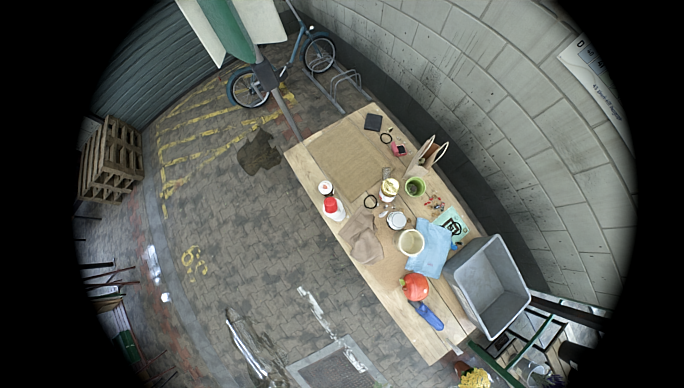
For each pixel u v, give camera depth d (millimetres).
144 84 1422
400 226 648
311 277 1420
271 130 1754
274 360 1227
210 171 1649
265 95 1878
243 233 1501
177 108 1900
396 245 645
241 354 1225
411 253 620
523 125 712
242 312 1329
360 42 1404
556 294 932
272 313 1338
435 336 621
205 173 1644
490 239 573
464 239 719
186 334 1236
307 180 781
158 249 1438
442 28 743
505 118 786
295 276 1420
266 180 1620
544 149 671
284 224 1524
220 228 1509
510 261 558
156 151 1735
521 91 621
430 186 775
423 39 894
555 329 1213
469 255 596
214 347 1225
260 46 2128
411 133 1730
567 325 755
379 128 825
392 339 1291
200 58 1724
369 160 797
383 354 1258
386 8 913
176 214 1536
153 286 1334
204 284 1376
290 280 1411
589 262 621
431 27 788
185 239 1475
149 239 1461
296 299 1374
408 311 651
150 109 1717
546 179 733
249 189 1601
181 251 1443
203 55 1708
